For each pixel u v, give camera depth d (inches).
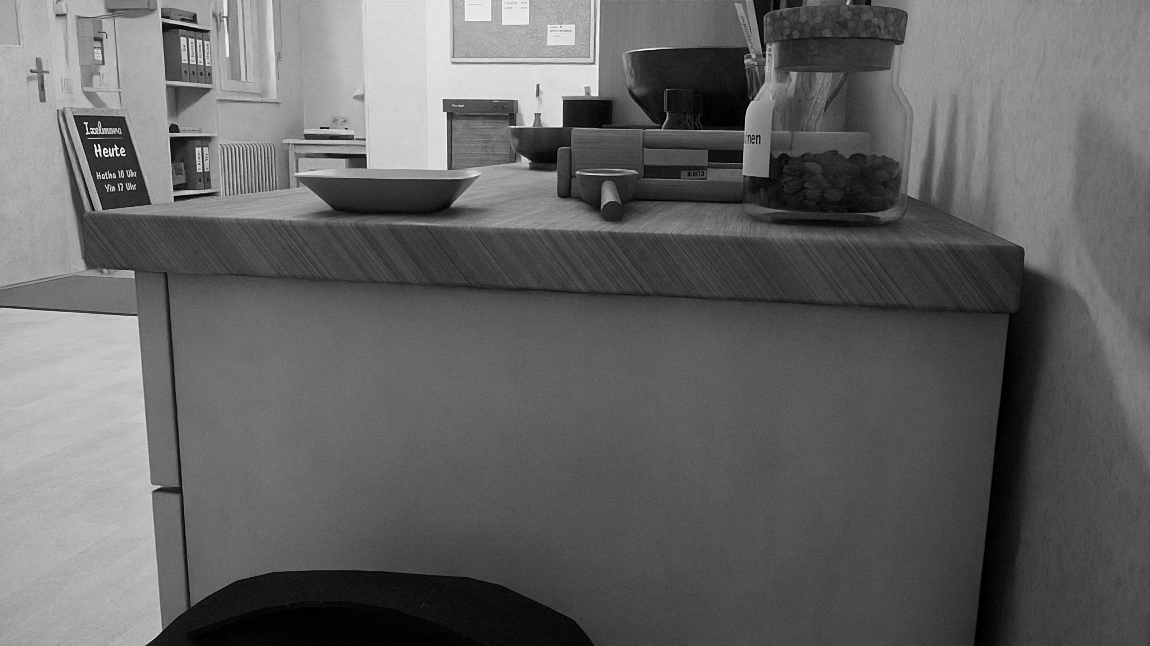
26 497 84.33
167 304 18.68
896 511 16.43
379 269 16.89
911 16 32.90
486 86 201.68
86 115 209.30
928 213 20.60
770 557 17.05
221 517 19.25
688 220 18.11
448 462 17.98
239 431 18.78
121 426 104.50
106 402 113.40
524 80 199.80
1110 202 12.85
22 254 195.15
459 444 17.87
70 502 83.37
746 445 16.74
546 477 17.63
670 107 28.38
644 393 16.94
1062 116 15.18
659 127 43.13
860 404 16.20
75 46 208.53
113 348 140.67
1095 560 12.69
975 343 15.63
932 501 16.27
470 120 200.68
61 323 157.63
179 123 243.95
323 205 20.27
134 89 221.75
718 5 53.00
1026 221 16.95
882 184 17.87
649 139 22.89
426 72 206.44
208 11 236.59
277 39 292.81
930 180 27.24
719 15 53.09
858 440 16.33
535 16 196.35
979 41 21.68
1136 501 11.44
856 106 52.60
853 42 16.87
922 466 16.19
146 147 223.96
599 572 17.78
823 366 16.21
